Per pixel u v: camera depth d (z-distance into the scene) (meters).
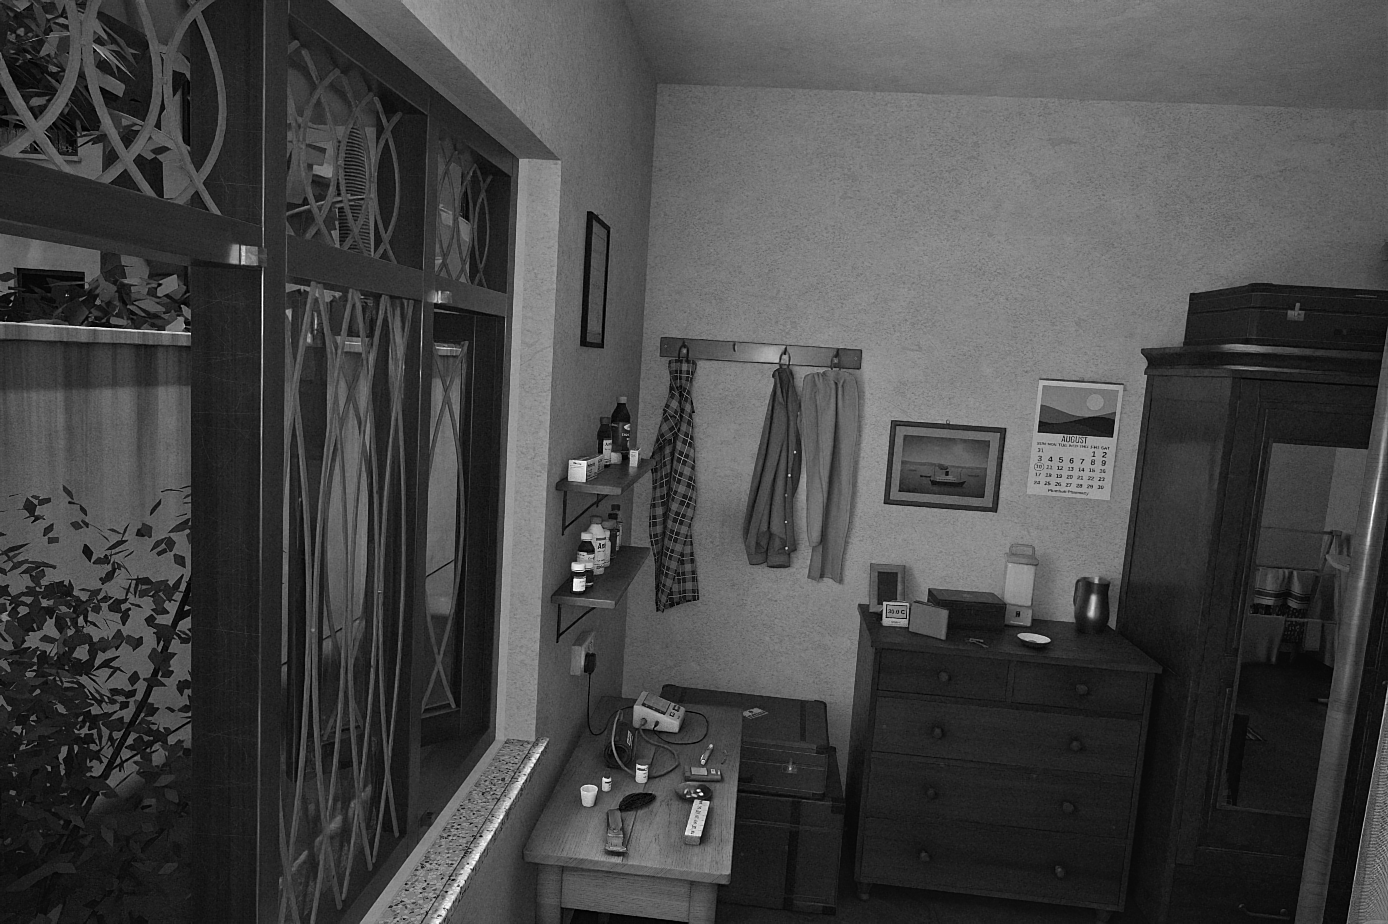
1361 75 2.803
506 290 1.986
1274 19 2.430
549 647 2.238
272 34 1.020
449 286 1.631
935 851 3.072
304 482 1.201
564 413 2.208
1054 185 3.247
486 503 2.008
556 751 2.418
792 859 3.040
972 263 3.304
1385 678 2.738
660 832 2.095
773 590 3.512
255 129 1.019
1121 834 3.005
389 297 1.423
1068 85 3.066
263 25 1.005
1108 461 3.329
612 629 3.241
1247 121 3.164
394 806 1.592
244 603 1.086
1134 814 2.991
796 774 3.015
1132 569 3.288
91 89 0.817
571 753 2.635
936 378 3.363
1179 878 2.867
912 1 2.461
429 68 1.390
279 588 1.124
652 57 3.053
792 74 3.135
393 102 1.411
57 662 2.492
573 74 2.042
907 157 3.283
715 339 3.423
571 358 2.240
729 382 3.436
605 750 2.425
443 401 1.911
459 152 1.742
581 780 2.325
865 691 3.161
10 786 2.200
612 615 3.216
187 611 2.821
